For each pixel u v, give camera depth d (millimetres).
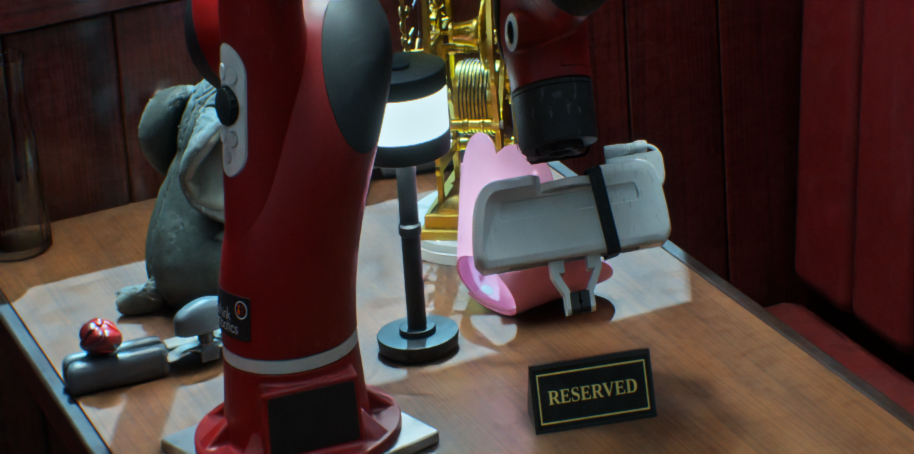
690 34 3667
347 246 2623
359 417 2653
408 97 2795
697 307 2950
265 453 2636
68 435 2848
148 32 3371
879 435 2626
